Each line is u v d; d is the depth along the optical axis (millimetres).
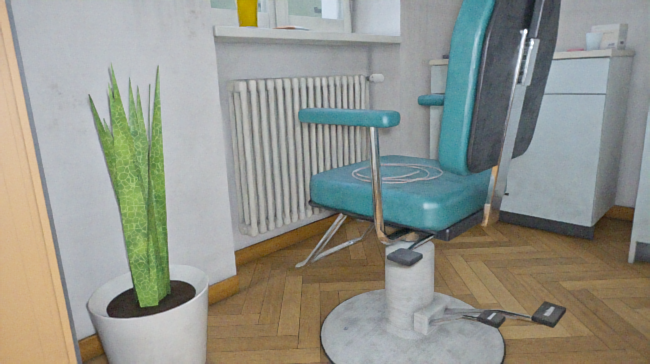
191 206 1494
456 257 1906
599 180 1963
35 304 727
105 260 1310
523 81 964
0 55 648
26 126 681
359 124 950
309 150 2005
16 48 677
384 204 1058
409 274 1243
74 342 800
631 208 2241
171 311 1038
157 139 1110
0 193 671
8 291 697
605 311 1445
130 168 1018
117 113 967
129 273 1251
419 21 2320
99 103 1237
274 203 1895
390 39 2135
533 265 1799
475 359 1198
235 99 1686
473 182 1112
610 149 2037
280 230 2078
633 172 2219
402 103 2312
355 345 1275
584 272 1721
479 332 1317
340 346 1282
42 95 1135
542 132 2036
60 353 766
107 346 1059
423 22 2348
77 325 1278
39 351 742
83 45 1188
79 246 1252
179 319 1059
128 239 1060
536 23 912
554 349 1263
